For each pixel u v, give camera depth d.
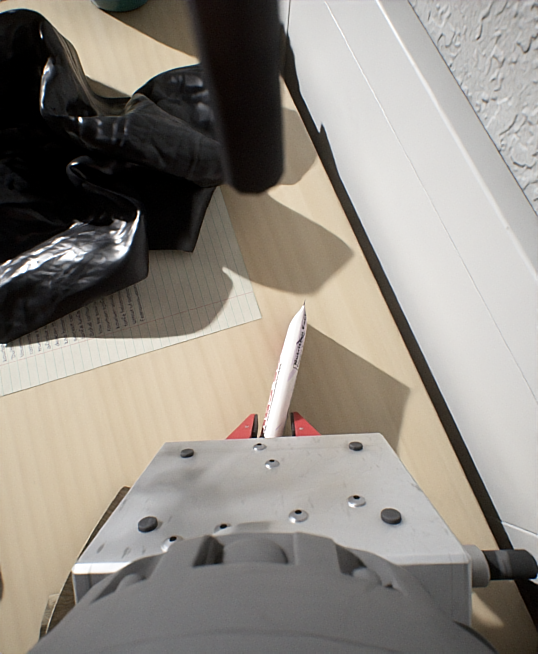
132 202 0.265
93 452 0.261
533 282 0.171
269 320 0.287
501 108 0.178
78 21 0.359
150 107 0.258
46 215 0.292
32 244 0.290
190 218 0.288
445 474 0.261
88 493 0.255
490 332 0.211
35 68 0.269
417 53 0.201
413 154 0.224
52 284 0.265
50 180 0.304
